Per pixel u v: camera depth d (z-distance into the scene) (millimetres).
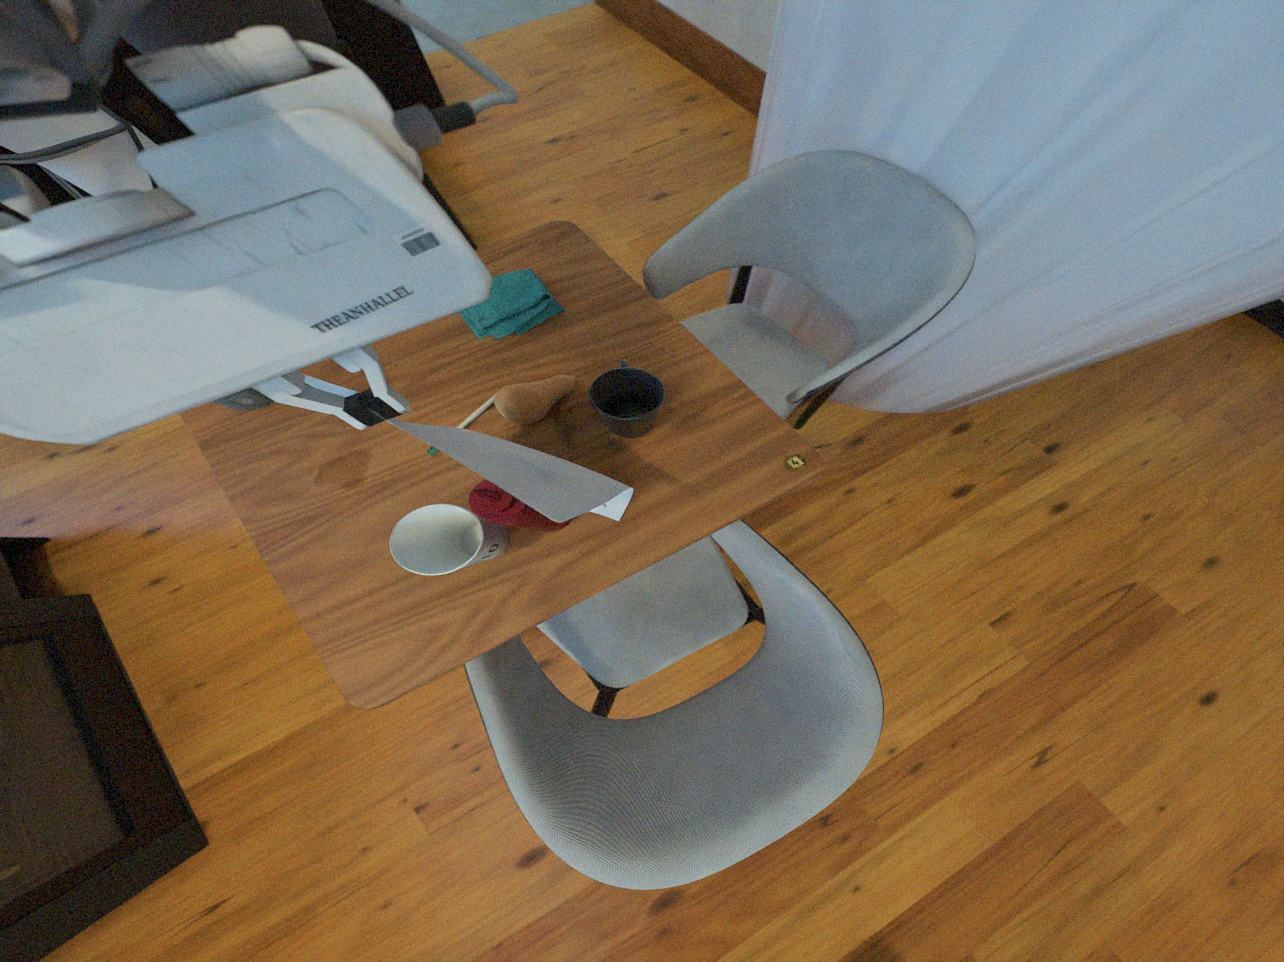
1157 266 567
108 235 101
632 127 1692
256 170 109
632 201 1570
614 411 484
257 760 1015
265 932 915
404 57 1471
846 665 402
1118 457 1256
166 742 1026
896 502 1213
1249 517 1200
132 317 122
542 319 525
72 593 1134
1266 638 1101
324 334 148
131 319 123
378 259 137
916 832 971
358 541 445
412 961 900
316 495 461
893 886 940
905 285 609
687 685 1066
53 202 1052
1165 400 1315
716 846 328
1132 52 384
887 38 496
